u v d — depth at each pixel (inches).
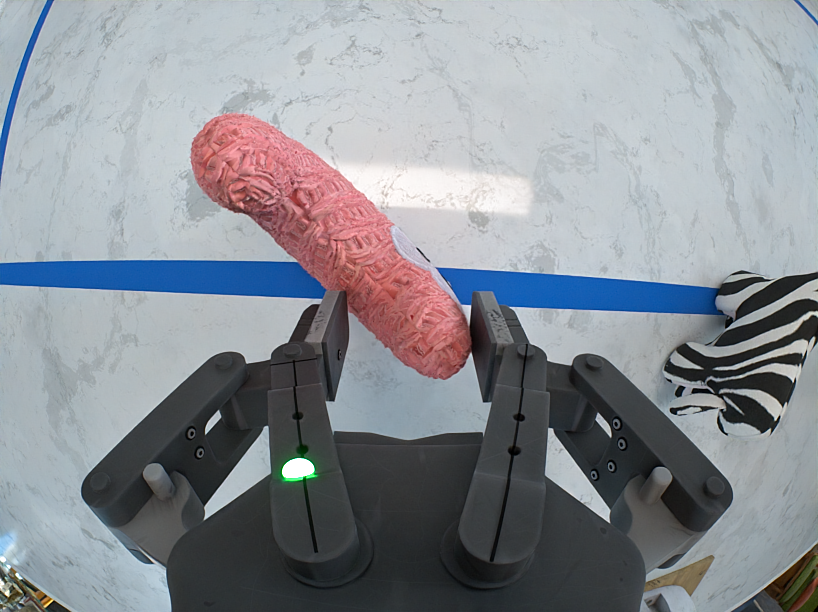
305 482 2.14
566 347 8.69
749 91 7.76
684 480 2.17
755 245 8.45
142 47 7.45
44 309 8.33
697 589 10.54
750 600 39.76
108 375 8.61
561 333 8.64
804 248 8.49
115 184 7.97
